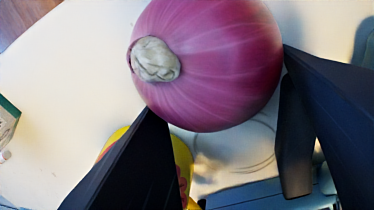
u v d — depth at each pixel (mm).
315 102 63
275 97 137
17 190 391
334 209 139
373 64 85
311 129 108
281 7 101
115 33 129
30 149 248
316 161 168
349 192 52
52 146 228
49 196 349
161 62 58
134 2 114
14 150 264
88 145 210
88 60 145
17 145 251
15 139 242
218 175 202
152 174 87
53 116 193
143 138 90
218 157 185
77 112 182
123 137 86
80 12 122
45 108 188
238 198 194
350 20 94
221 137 169
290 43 112
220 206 201
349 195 53
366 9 87
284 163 129
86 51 140
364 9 88
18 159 280
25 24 1097
